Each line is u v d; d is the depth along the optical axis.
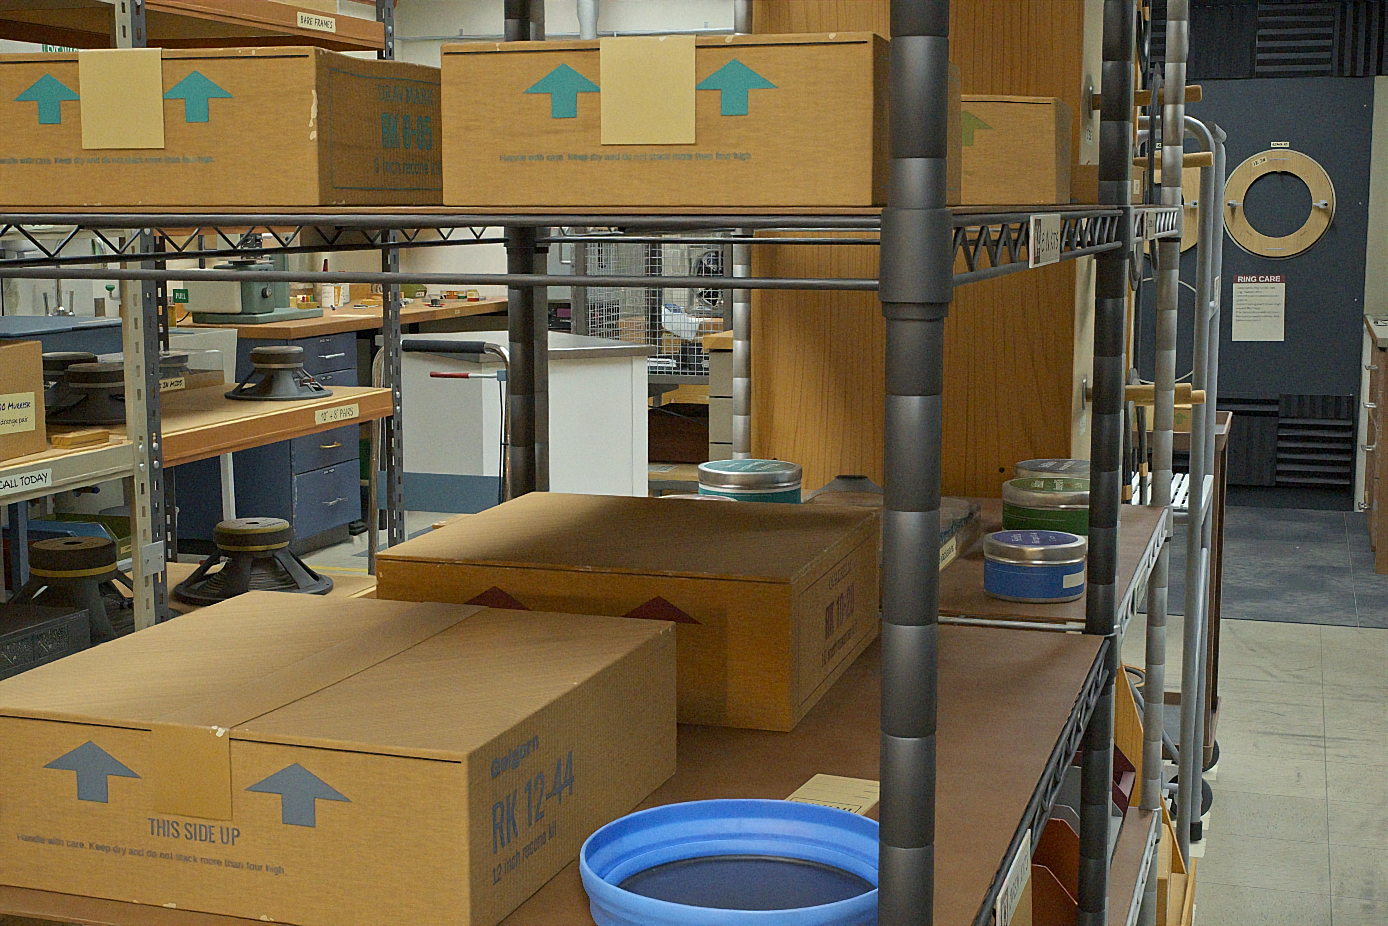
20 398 2.832
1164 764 4.430
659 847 1.098
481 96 0.931
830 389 2.569
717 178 0.898
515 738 1.020
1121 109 1.628
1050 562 1.814
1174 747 3.875
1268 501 8.146
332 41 3.875
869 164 0.874
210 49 0.962
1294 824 4.005
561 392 5.101
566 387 5.107
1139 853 2.298
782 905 1.024
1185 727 3.407
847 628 1.561
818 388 2.574
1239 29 7.904
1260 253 8.007
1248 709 4.914
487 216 0.878
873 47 0.867
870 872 1.061
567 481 5.142
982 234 0.937
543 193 0.927
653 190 0.909
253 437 3.387
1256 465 8.110
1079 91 2.418
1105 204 1.641
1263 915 3.493
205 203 0.974
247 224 0.916
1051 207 1.208
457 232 9.141
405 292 8.798
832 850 1.095
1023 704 1.456
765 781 1.262
